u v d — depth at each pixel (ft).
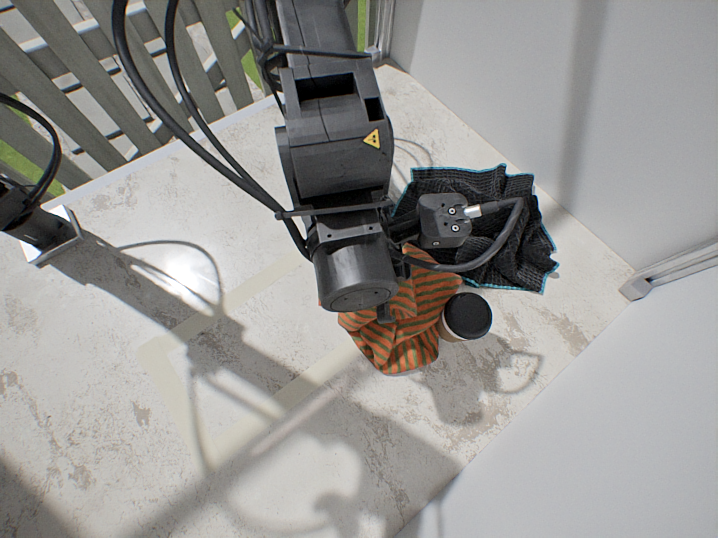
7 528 1.321
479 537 0.962
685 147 1.356
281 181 2.030
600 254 1.882
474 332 1.333
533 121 1.843
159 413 1.500
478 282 1.710
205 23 2.821
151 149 3.386
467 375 1.600
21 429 1.461
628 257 1.838
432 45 2.118
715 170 1.320
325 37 0.674
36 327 1.641
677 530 0.593
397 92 2.366
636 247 1.768
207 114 3.477
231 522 1.347
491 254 0.854
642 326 1.417
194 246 1.840
